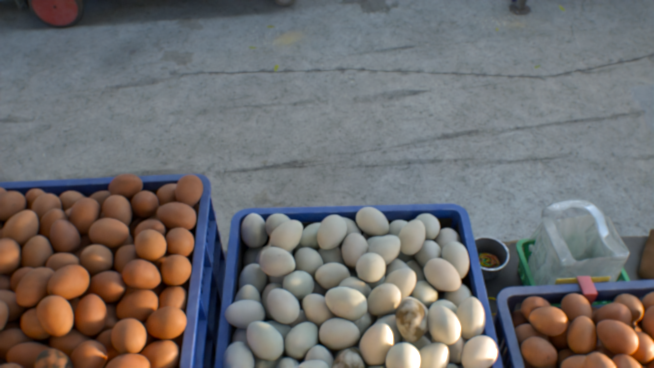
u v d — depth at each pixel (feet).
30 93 9.401
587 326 3.023
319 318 3.073
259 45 10.248
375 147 8.612
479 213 7.806
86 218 3.119
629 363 2.833
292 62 9.934
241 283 3.369
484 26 10.630
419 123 8.949
